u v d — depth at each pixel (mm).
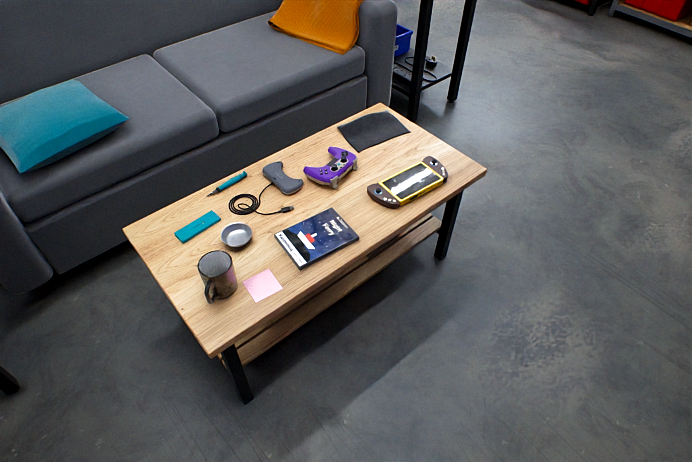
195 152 1697
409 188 1357
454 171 1445
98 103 1494
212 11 2099
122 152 1510
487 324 1589
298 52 1941
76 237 1564
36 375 1454
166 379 1452
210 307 1107
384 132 1577
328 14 1972
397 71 2348
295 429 1350
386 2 1891
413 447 1315
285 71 1833
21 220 1474
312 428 1352
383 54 2013
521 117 2432
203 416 1374
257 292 1136
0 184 1406
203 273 1107
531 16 3312
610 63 2849
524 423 1359
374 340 1548
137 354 1509
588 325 1584
